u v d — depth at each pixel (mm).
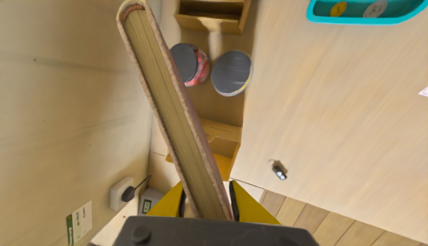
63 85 331
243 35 500
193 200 99
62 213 418
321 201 587
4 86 264
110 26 394
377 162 508
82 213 479
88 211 498
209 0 429
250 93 541
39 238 388
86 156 428
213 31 506
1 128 273
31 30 275
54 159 356
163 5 543
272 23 474
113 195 567
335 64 464
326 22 424
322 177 560
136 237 53
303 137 537
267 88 522
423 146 474
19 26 264
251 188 651
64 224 435
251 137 585
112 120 475
